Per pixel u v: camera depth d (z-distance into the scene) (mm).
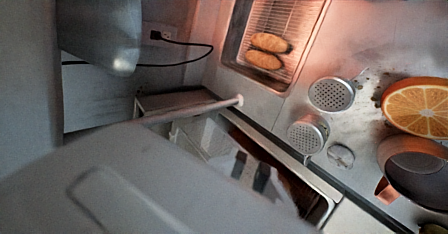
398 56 290
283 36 537
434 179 252
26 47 112
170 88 647
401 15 286
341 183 386
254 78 533
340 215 358
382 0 303
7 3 99
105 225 55
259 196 84
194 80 688
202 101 615
